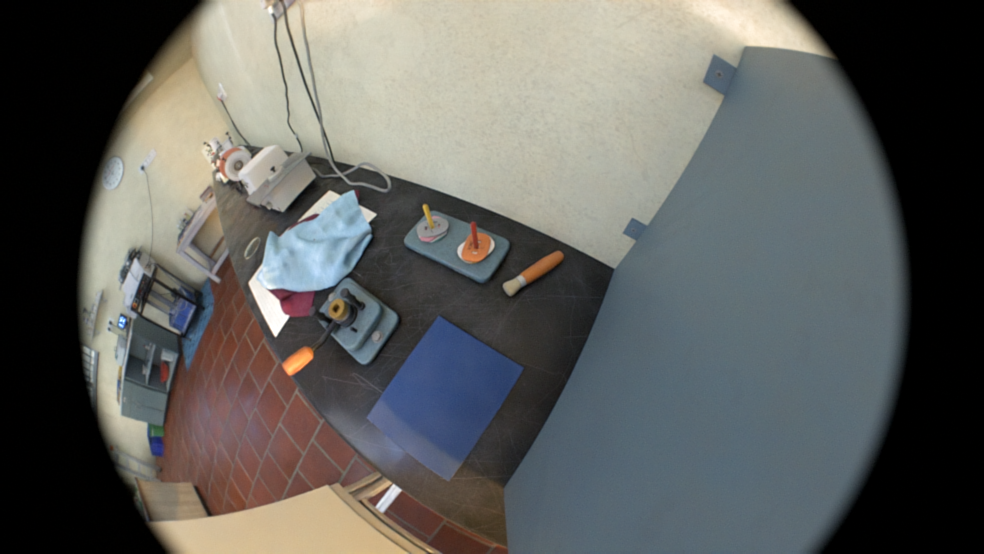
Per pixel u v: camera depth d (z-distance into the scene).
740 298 0.055
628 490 0.060
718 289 0.071
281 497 0.645
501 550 0.650
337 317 0.254
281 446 0.801
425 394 0.258
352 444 0.229
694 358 0.071
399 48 0.171
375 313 0.282
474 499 0.206
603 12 0.076
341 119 0.340
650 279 0.164
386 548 0.175
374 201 0.409
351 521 0.189
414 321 0.302
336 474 0.784
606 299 0.295
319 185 0.457
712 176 0.098
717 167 0.092
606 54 0.111
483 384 0.264
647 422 0.079
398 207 0.397
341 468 0.803
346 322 0.269
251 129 0.620
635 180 0.204
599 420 0.126
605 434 0.108
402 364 0.278
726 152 0.080
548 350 0.284
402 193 0.414
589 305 0.309
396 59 0.188
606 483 0.075
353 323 0.276
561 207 0.299
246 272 0.350
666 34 0.066
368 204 0.406
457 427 0.242
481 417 0.247
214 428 0.726
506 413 0.253
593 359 0.216
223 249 1.469
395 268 0.339
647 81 0.113
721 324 0.062
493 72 0.175
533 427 0.245
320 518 0.154
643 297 0.164
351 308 0.273
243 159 0.432
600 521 0.058
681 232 0.132
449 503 0.202
